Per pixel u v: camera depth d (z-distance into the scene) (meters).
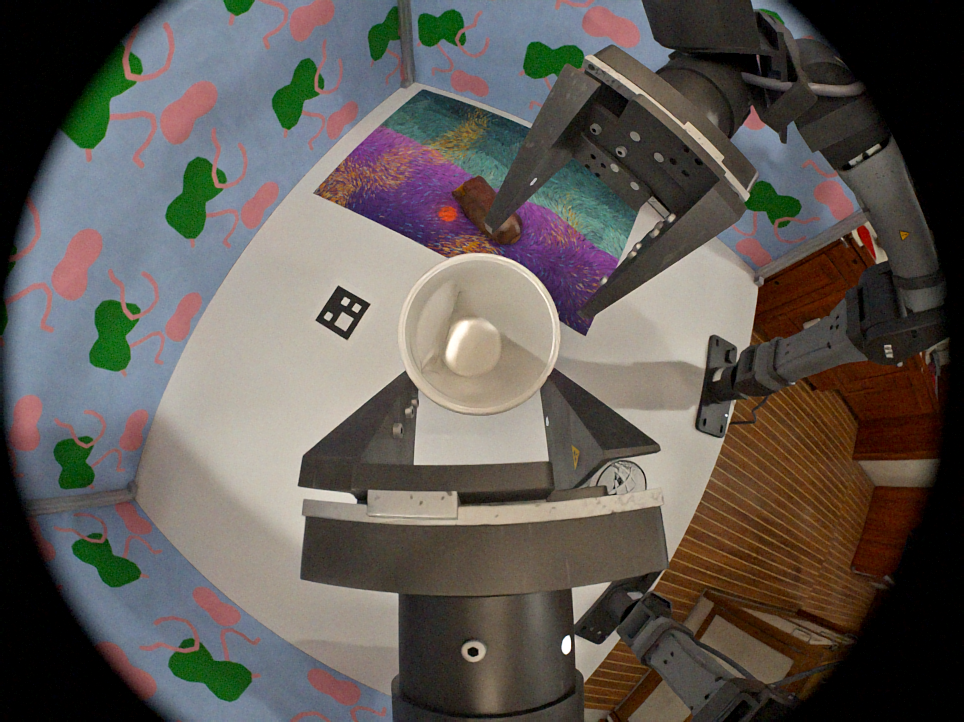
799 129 0.100
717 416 0.498
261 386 0.466
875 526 1.187
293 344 0.482
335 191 0.535
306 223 0.521
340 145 0.559
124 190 0.218
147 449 0.421
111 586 0.201
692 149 0.101
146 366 0.383
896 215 0.078
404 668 0.065
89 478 0.283
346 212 0.529
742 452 1.371
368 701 0.341
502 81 0.525
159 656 0.175
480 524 0.077
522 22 0.374
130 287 0.298
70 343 0.216
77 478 0.254
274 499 0.435
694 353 0.526
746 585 1.228
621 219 0.563
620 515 0.075
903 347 0.126
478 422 0.481
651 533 0.072
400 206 0.535
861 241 0.640
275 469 0.444
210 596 0.358
